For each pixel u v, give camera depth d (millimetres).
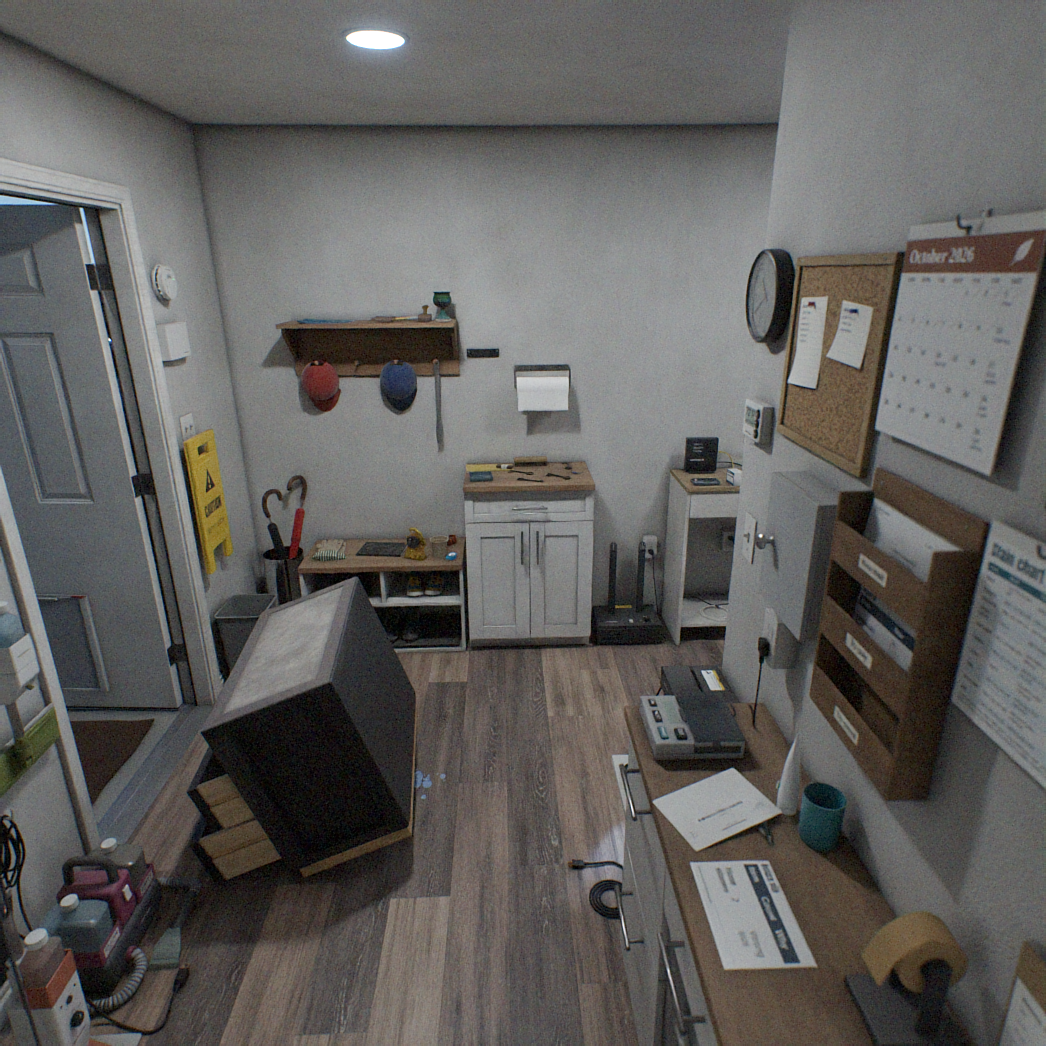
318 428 3585
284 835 2196
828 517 1244
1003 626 867
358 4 1728
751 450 1763
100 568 2927
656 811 1372
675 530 3624
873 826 1218
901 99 1098
